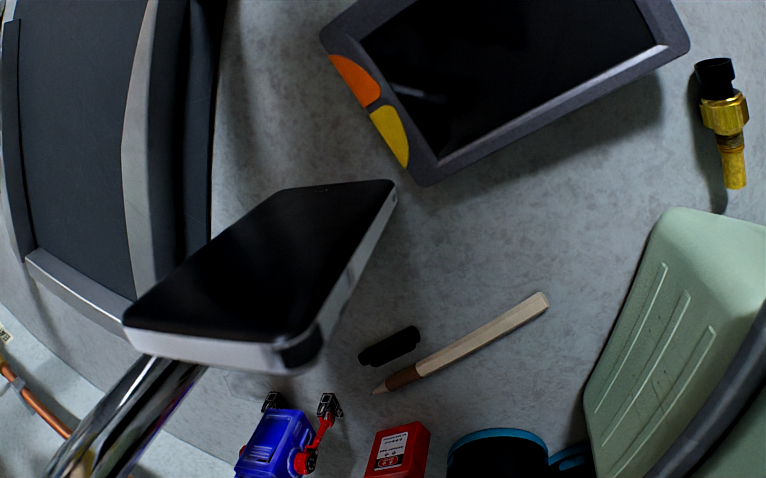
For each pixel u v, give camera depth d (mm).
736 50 125
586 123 163
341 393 265
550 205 182
